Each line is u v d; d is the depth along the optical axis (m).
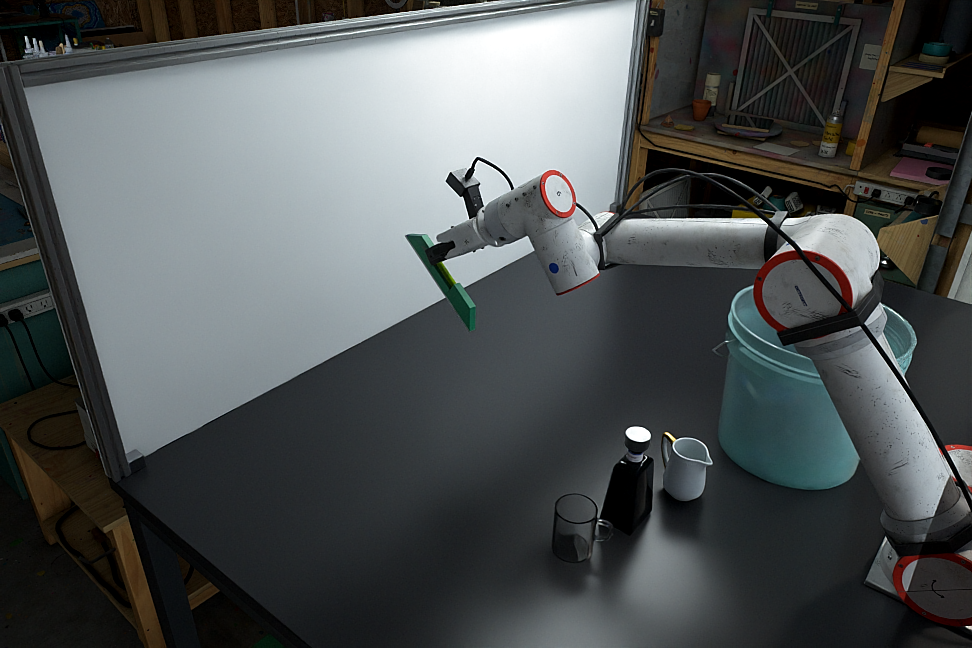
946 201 2.277
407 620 1.084
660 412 1.545
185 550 1.220
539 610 1.105
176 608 1.492
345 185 1.560
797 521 1.279
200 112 1.249
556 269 1.189
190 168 1.268
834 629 1.088
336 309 1.659
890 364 0.876
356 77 1.488
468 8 1.634
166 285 1.305
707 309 1.945
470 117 1.807
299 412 1.515
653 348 1.767
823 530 1.261
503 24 1.790
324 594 1.121
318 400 1.553
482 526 1.251
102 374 1.232
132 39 7.400
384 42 1.516
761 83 3.500
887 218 2.931
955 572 0.933
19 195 2.395
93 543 2.150
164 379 1.365
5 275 2.032
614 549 1.214
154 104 1.183
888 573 1.157
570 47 2.044
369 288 1.722
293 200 1.465
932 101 3.523
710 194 4.285
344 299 1.668
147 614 1.861
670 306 1.954
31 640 1.980
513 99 1.918
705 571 1.178
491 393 1.590
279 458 1.390
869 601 1.134
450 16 1.608
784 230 1.067
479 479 1.353
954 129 3.328
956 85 3.438
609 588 1.144
